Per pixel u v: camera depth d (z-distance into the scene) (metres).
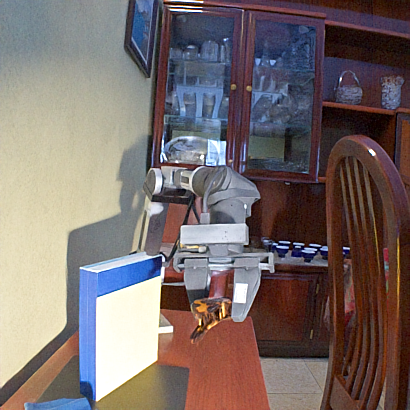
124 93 1.381
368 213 0.641
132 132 1.570
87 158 1.043
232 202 0.564
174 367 0.749
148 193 0.816
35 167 0.733
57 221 0.865
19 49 0.616
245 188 0.594
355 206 0.678
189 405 0.615
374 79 2.225
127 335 0.670
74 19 0.839
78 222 1.009
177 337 0.914
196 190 0.664
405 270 0.512
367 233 0.644
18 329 0.690
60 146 0.849
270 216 2.281
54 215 0.846
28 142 0.693
